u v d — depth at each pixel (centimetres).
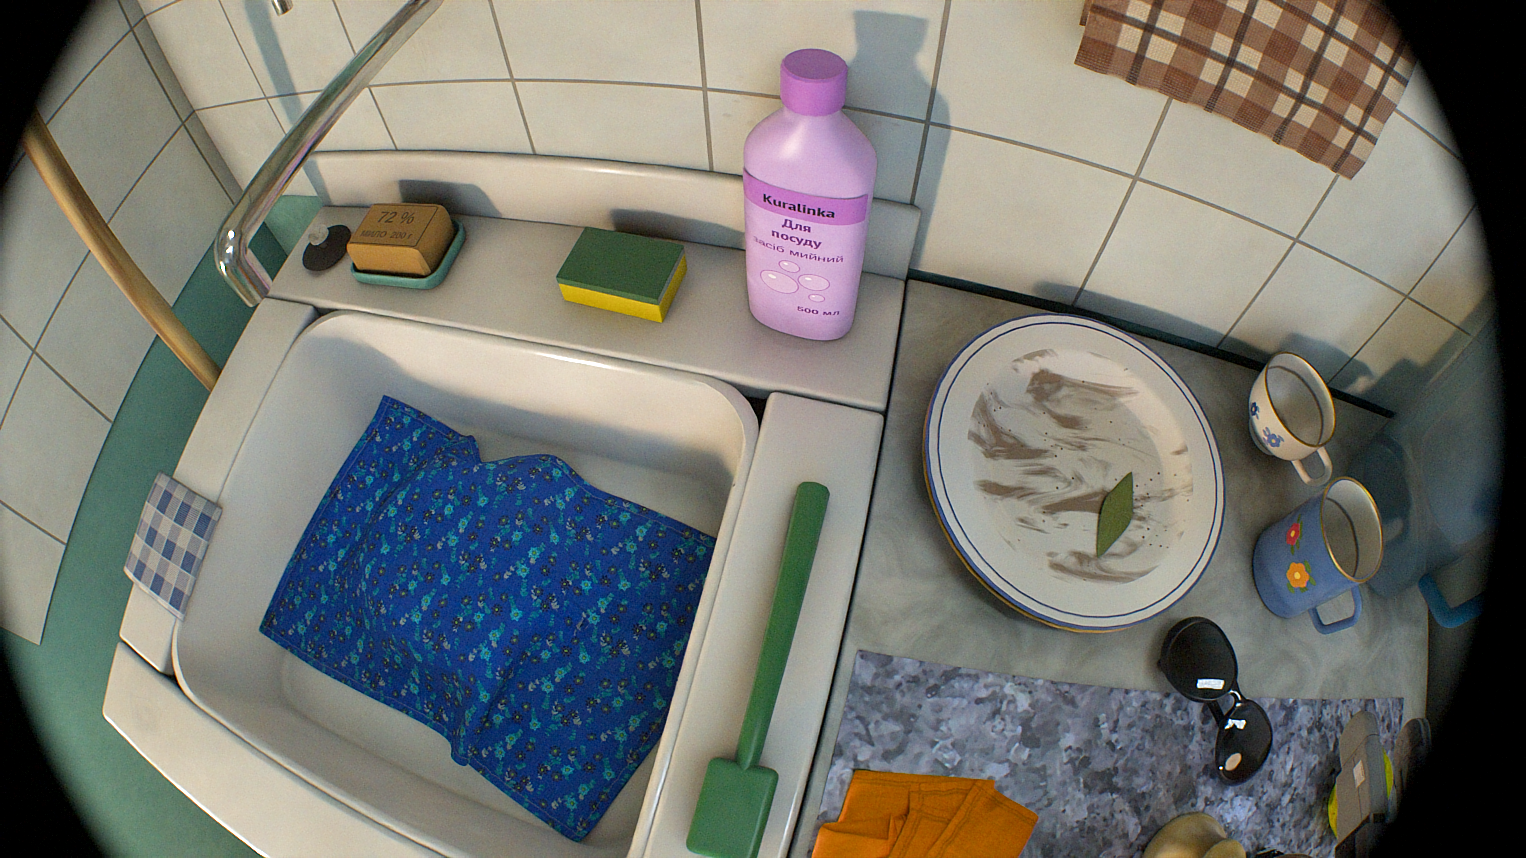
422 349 57.3
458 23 42.0
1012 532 43.0
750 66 41.8
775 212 41.6
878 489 46.9
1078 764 37.0
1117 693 39.0
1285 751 34.7
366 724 53.5
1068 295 52.2
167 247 55.6
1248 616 40.4
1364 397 47.5
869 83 40.7
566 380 55.4
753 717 36.7
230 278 24.9
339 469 63.3
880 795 37.0
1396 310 37.4
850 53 39.0
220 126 55.2
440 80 47.4
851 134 37.0
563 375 54.9
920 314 53.5
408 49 44.7
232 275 24.8
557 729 53.8
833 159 37.0
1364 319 40.2
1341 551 37.5
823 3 36.2
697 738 39.5
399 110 51.0
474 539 56.8
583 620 57.5
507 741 53.2
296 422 56.3
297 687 54.8
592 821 49.8
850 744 39.0
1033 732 38.4
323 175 59.1
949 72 38.2
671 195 53.3
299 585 58.2
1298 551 36.1
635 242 53.7
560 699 55.0
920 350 51.9
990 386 47.4
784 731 39.5
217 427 51.0
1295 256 39.1
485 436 67.2
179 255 57.8
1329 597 34.5
